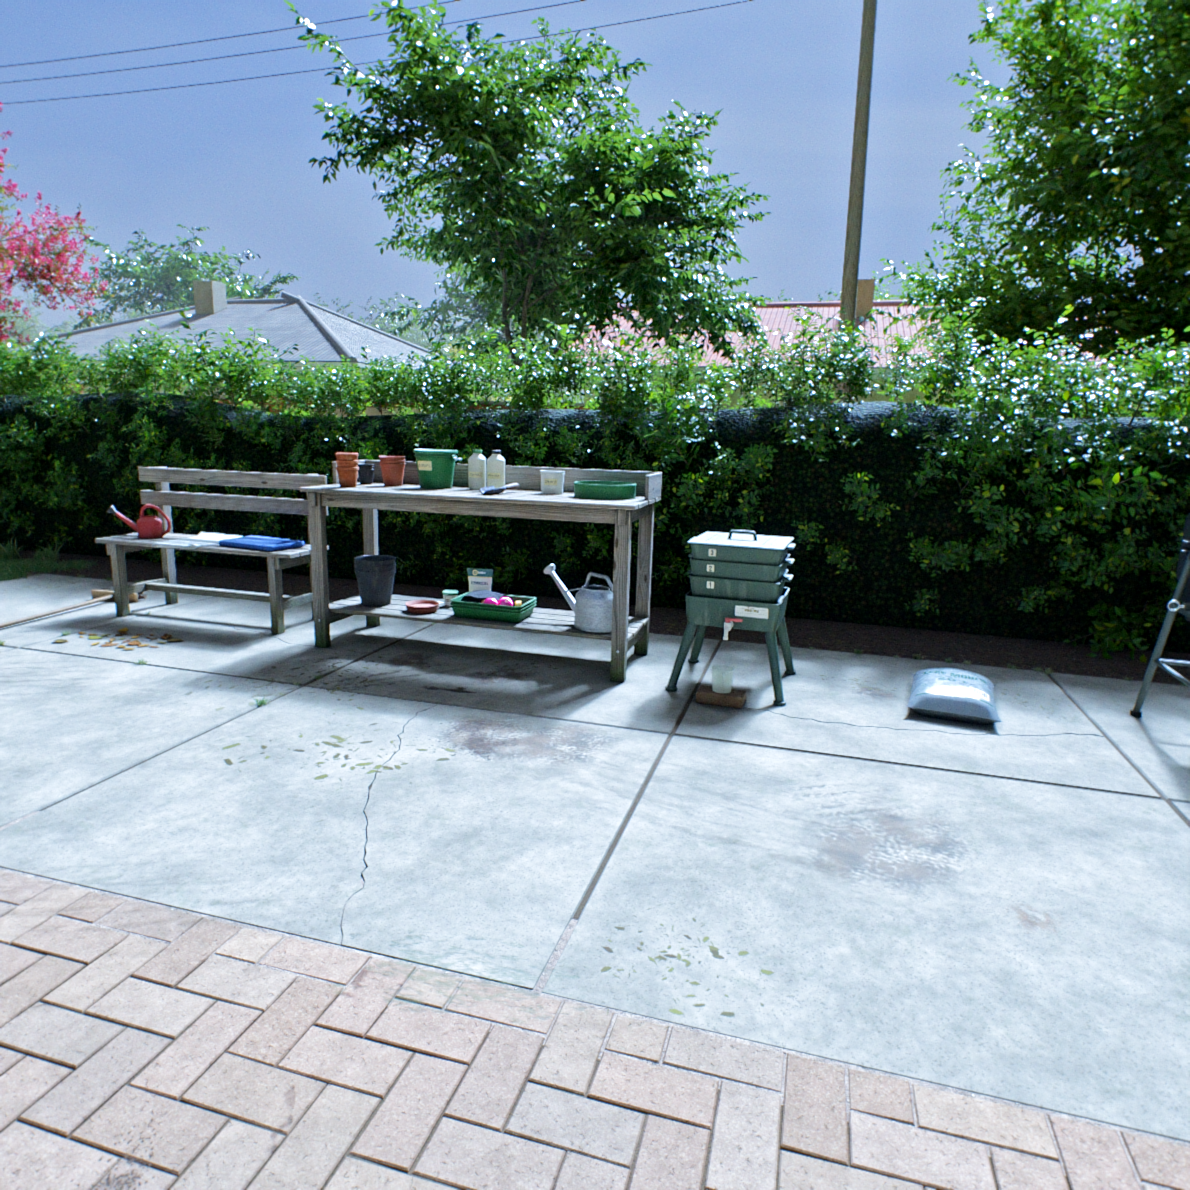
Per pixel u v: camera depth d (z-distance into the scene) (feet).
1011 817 7.959
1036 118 28.980
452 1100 4.424
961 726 10.464
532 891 6.447
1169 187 27.842
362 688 11.296
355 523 18.731
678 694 11.426
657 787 8.413
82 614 15.067
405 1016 5.045
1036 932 6.100
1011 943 5.958
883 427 15.179
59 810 7.556
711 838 7.383
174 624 14.532
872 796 8.341
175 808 7.659
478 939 5.823
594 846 7.174
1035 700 11.611
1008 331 33.561
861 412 15.699
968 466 14.871
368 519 14.358
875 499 15.124
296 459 18.339
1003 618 15.266
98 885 6.364
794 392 15.306
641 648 13.356
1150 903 6.529
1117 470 13.959
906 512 15.184
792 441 15.588
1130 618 13.997
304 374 18.897
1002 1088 4.619
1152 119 28.244
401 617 12.917
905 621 15.831
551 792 8.219
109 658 12.369
